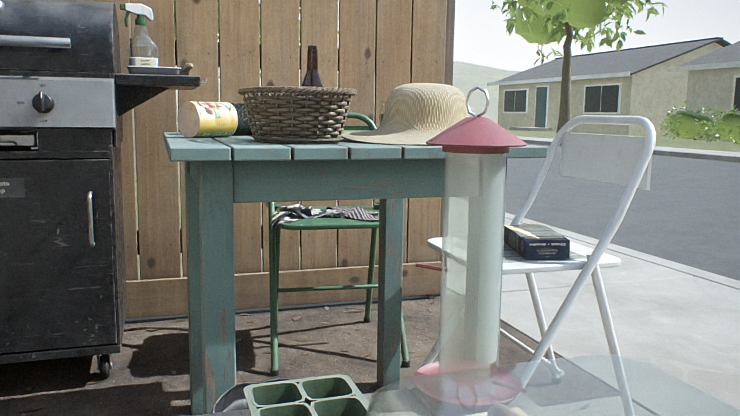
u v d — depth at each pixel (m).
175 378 1.925
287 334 2.322
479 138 0.677
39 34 1.712
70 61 1.735
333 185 1.167
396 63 2.614
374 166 1.186
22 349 1.766
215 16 2.375
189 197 1.612
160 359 2.065
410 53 2.628
